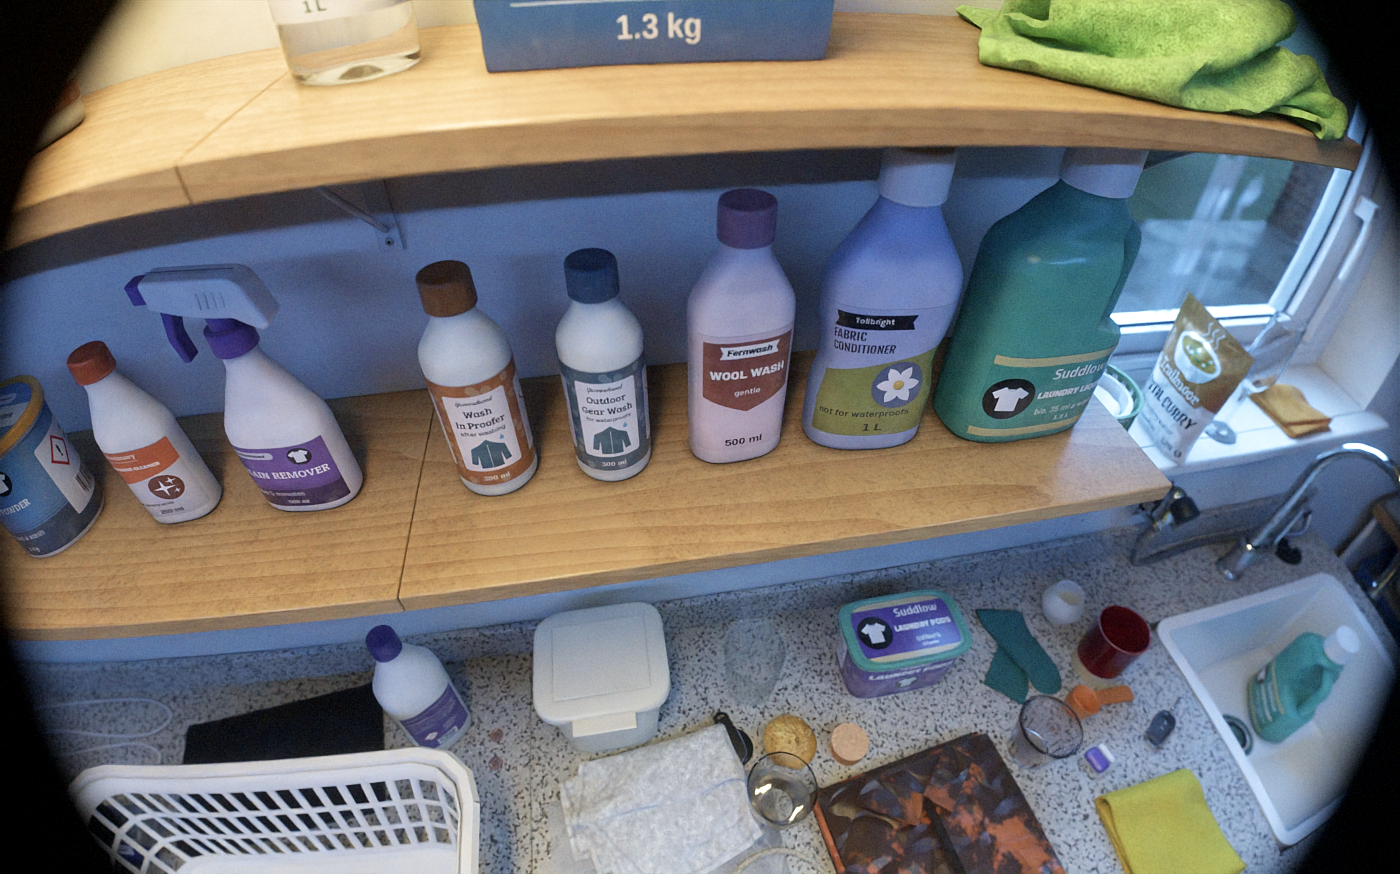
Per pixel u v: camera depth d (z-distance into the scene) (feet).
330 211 1.641
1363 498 4.180
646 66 1.055
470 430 1.552
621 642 2.660
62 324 1.657
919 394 1.757
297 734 2.823
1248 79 1.035
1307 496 3.765
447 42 1.242
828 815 2.576
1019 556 3.450
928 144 0.964
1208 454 3.012
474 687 3.074
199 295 1.253
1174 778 2.656
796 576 3.268
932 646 2.863
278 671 2.986
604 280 1.403
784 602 3.322
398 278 1.811
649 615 2.766
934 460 1.856
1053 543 3.469
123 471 1.473
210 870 2.355
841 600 3.413
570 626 2.711
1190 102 1.011
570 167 1.691
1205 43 1.016
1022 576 3.583
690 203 1.821
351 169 0.838
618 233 1.844
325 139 0.808
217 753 2.722
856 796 2.621
